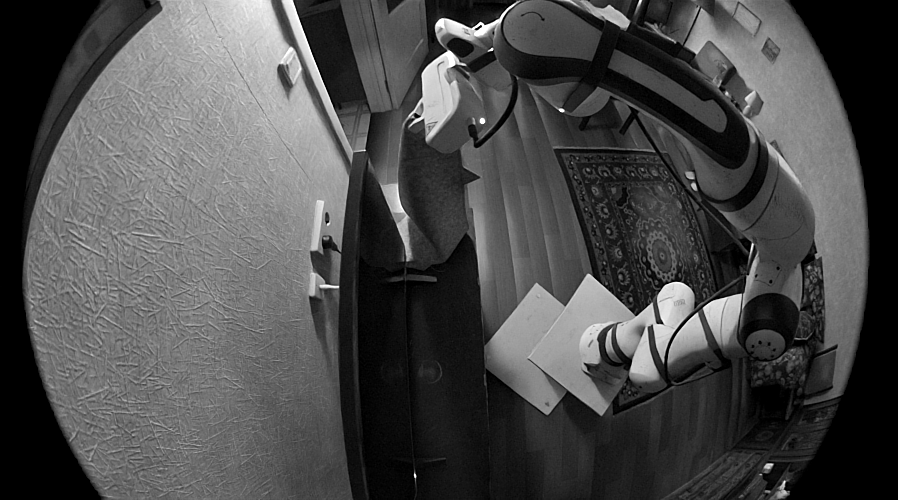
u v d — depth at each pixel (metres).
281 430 0.410
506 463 1.115
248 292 0.407
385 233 0.552
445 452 0.652
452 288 0.822
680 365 0.352
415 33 1.774
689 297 0.428
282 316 0.515
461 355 0.754
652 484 0.925
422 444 0.663
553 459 1.103
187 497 0.111
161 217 0.211
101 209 0.106
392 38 1.435
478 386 0.722
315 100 0.673
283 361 0.487
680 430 1.046
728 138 0.118
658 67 0.134
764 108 1.036
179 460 0.140
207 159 0.296
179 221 0.247
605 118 1.888
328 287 0.680
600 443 1.108
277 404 0.426
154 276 0.196
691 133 0.140
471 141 1.781
